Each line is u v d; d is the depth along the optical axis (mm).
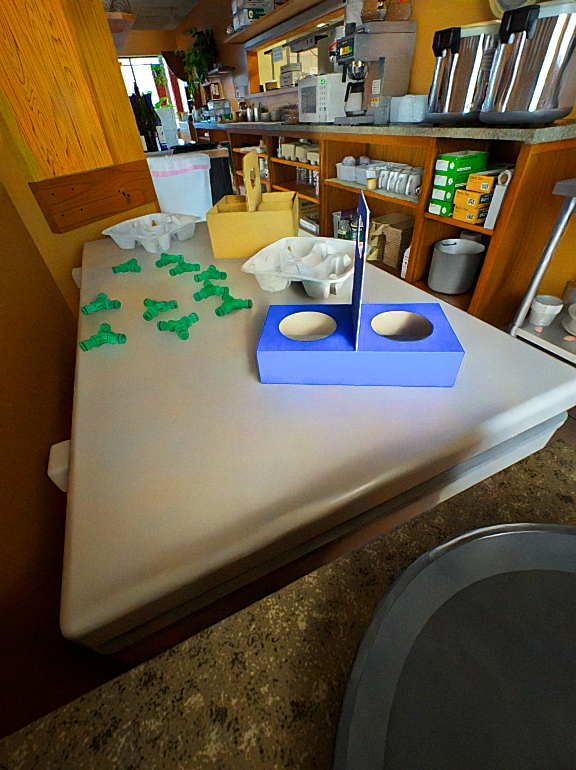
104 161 1096
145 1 4778
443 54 1576
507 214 1516
